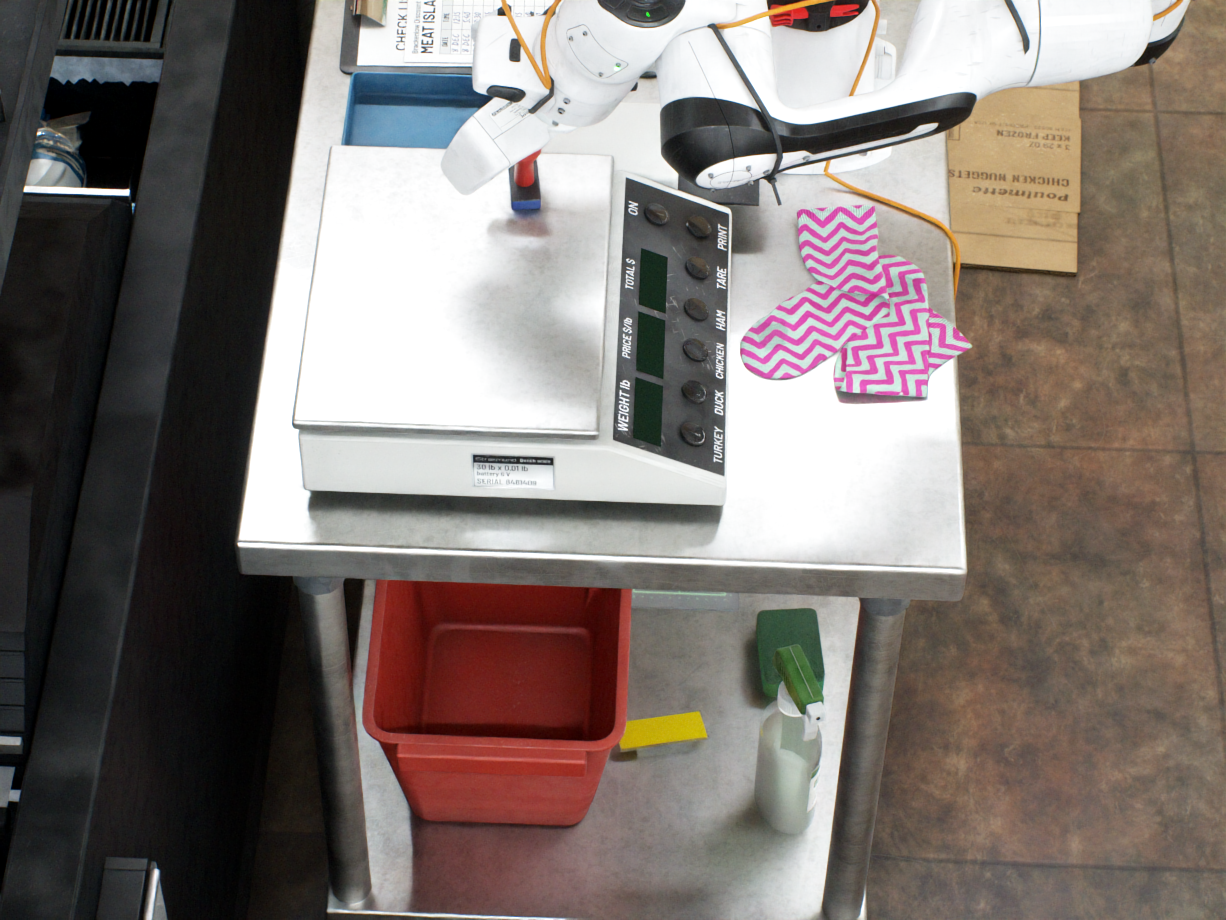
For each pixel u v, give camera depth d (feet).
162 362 8.599
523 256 8.575
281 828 11.068
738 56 7.860
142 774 8.352
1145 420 12.365
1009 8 7.973
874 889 10.920
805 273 9.009
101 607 8.039
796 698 9.611
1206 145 13.399
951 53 7.961
